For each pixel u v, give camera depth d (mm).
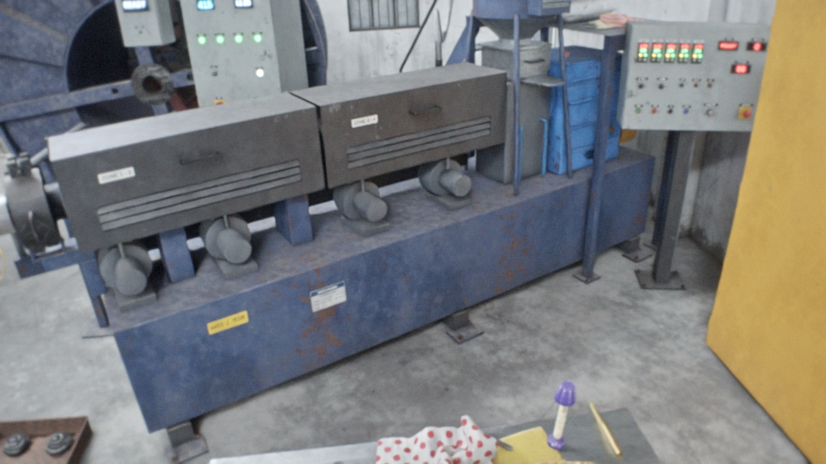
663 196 3583
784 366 2182
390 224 2761
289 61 3099
